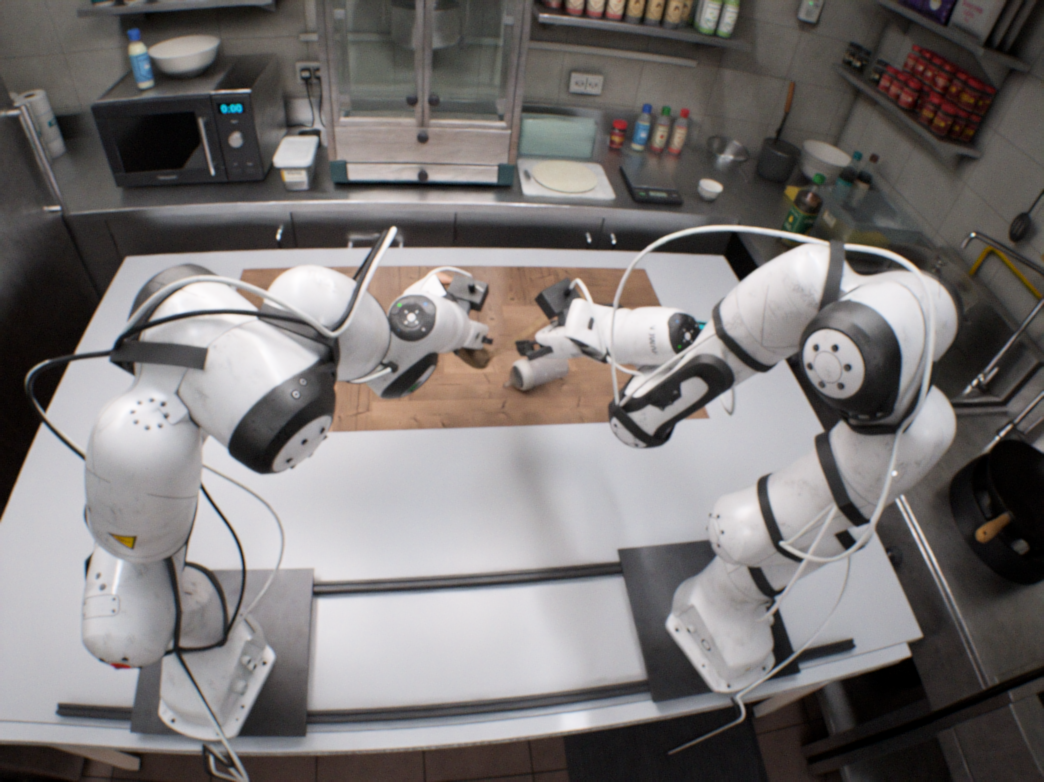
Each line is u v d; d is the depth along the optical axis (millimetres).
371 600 983
